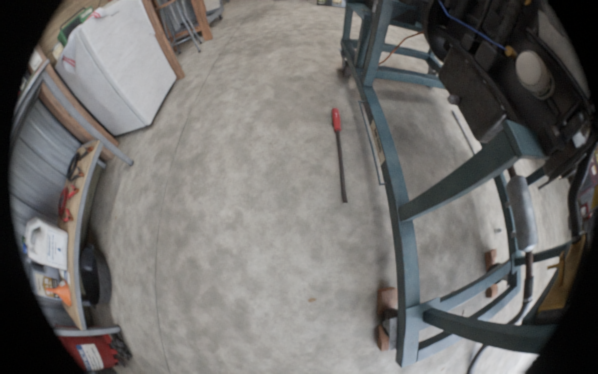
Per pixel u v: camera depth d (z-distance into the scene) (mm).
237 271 558
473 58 249
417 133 801
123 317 380
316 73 1001
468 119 324
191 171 733
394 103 890
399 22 480
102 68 383
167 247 581
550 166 115
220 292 520
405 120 836
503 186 454
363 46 613
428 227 603
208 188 696
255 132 811
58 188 343
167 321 434
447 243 565
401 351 275
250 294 523
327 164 732
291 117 844
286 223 635
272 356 412
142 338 354
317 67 1032
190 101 947
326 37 1253
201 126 846
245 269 562
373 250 582
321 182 700
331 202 665
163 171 737
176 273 537
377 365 372
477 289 309
